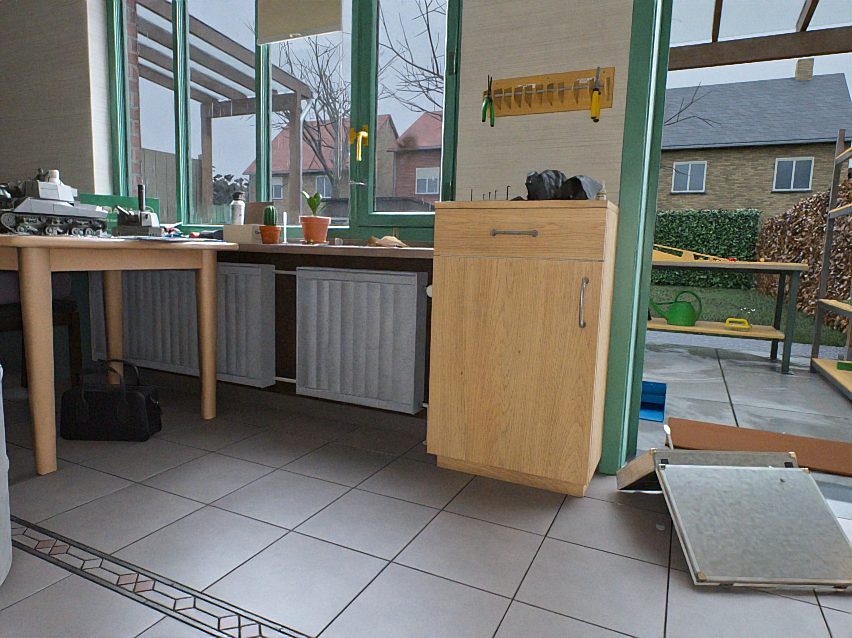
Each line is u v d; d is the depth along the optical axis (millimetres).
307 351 2290
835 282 6653
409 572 1274
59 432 2126
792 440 2270
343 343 2207
